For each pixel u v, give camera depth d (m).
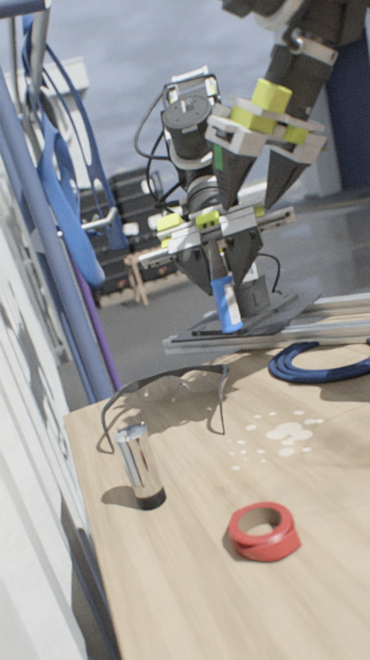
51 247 0.889
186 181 0.692
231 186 0.500
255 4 0.421
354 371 0.688
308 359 0.804
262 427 0.628
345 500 0.453
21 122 1.537
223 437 0.632
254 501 0.489
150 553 0.458
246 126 0.468
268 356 0.868
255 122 0.471
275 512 0.440
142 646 0.362
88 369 0.965
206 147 0.633
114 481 0.602
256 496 0.496
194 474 0.567
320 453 0.537
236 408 0.703
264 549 0.401
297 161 0.558
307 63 0.463
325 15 0.445
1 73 0.811
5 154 1.541
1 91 0.812
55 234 0.890
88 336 0.946
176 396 0.809
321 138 0.565
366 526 0.415
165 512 0.512
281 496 0.485
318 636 0.331
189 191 0.667
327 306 0.982
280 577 0.388
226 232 0.617
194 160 0.643
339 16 0.448
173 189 0.697
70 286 0.915
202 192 0.651
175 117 0.615
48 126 1.039
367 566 0.375
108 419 0.796
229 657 0.335
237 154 0.468
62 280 0.908
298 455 0.545
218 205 0.627
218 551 0.435
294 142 0.506
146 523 0.503
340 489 0.470
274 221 0.619
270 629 0.347
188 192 0.676
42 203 0.869
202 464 0.583
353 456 0.515
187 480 0.559
